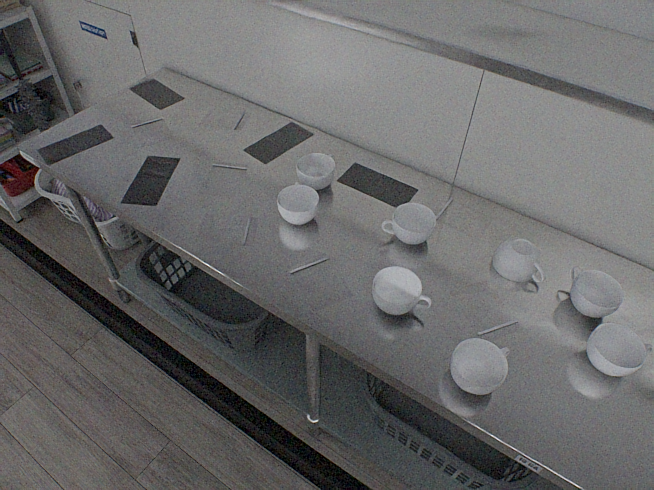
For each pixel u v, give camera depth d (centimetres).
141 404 189.2
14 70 197.4
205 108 155.1
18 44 233.3
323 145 142.1
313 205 120.8
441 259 112.5
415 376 92.2
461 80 111.1
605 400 89.0
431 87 116.9
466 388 86.1
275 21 132.0
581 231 117.0
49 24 203.7
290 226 119.2
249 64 148.4
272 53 140.1
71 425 182.6
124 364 200.9
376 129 135.2
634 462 81.1
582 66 101.8
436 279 108.5
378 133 135.7
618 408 87.9
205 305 183.3
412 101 122.6
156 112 153.3
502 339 98.0
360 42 120.6
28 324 213.3
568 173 109.7
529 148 111.7
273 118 151.5
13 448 175.8
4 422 182.5
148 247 171.4
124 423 183.7
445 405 88.3
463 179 128.4
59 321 214.7
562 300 104.9
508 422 86.1
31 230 232.5
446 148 125.4
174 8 152.1
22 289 226.5
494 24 115.5
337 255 113.0
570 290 102.4
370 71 124.3
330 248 114.4
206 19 147.0
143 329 195.3
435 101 118.7
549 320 101.3
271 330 175.4
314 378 131.6
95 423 183.4
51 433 180.2
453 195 127.9
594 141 101.7
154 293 187.3
